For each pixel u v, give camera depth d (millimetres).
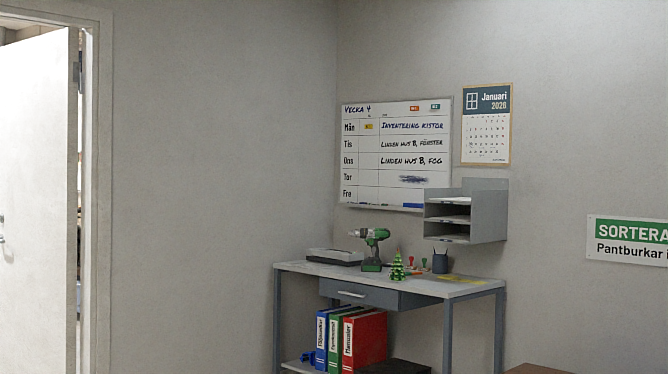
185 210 3436
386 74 3920
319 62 4079
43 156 3310
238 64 3644
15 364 3589
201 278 3520
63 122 3145
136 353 3265
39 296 3358
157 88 3297
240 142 3672
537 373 3073
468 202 3171
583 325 3142
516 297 3372
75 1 2989
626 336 3010
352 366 3572
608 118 3055
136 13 3202
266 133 3801
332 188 4198
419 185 3753
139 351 3276
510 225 3391
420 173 3748
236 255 3679
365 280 3360
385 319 3765
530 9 3308
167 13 3322
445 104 3633
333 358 3655
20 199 3522
